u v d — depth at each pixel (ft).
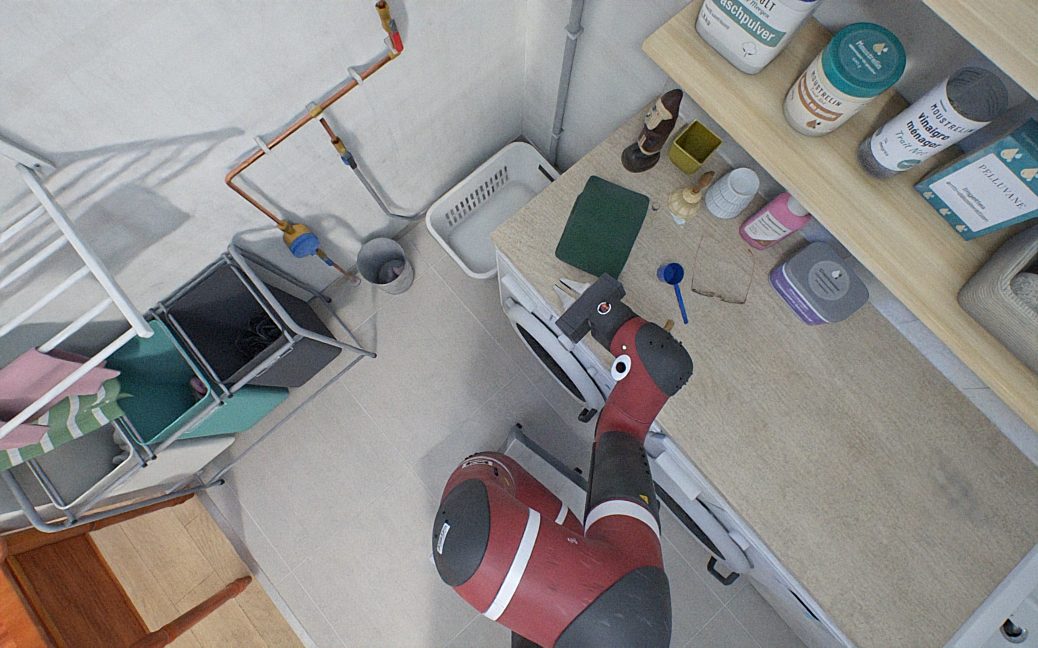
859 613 3.333
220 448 5.514
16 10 2.202
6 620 3.746
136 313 2.560
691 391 3.597
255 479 6.321
